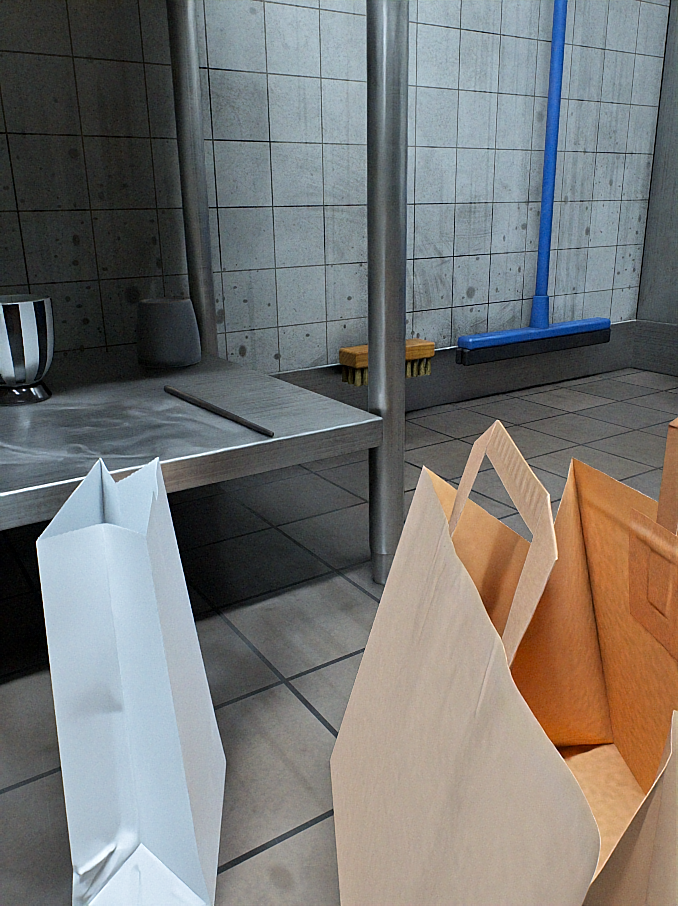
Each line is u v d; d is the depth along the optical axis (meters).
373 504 0.790
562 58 1.408
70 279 1.089
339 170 1.283
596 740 0.562
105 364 1.007
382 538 0.795
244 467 0.659
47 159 1.032
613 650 0.501
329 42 1.213
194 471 0.634
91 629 0.395
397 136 0.672
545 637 0.459
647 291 1.791
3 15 0.962
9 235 1.031
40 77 1.002
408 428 1.391
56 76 1.012
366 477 1.144
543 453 1.238
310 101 1.222
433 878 0.303
